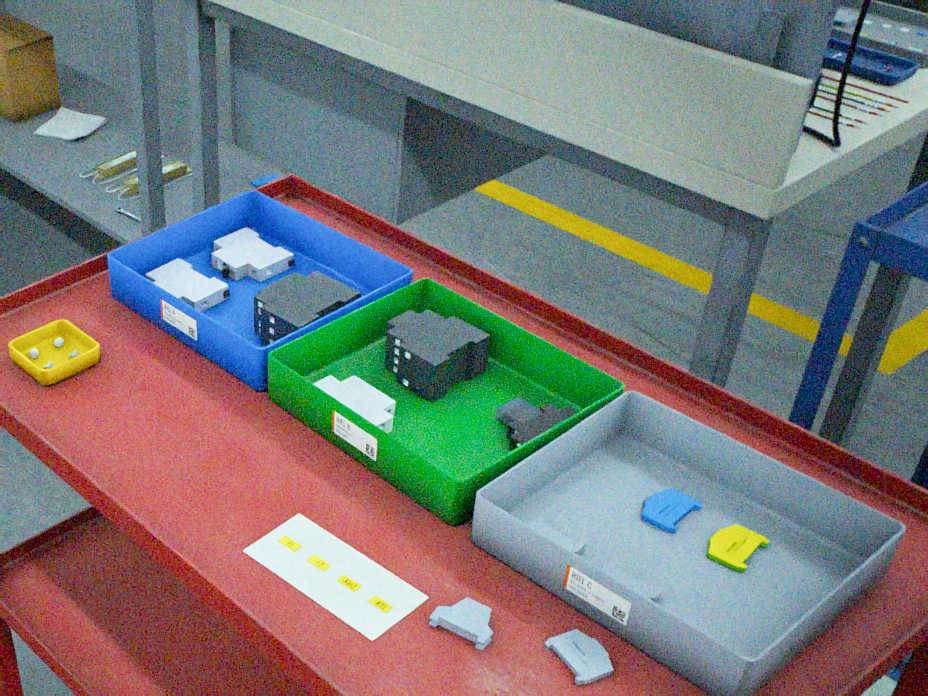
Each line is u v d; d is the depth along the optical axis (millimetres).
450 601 1063
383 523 1140
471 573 1086
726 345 1703
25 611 1587
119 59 4215
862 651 996
